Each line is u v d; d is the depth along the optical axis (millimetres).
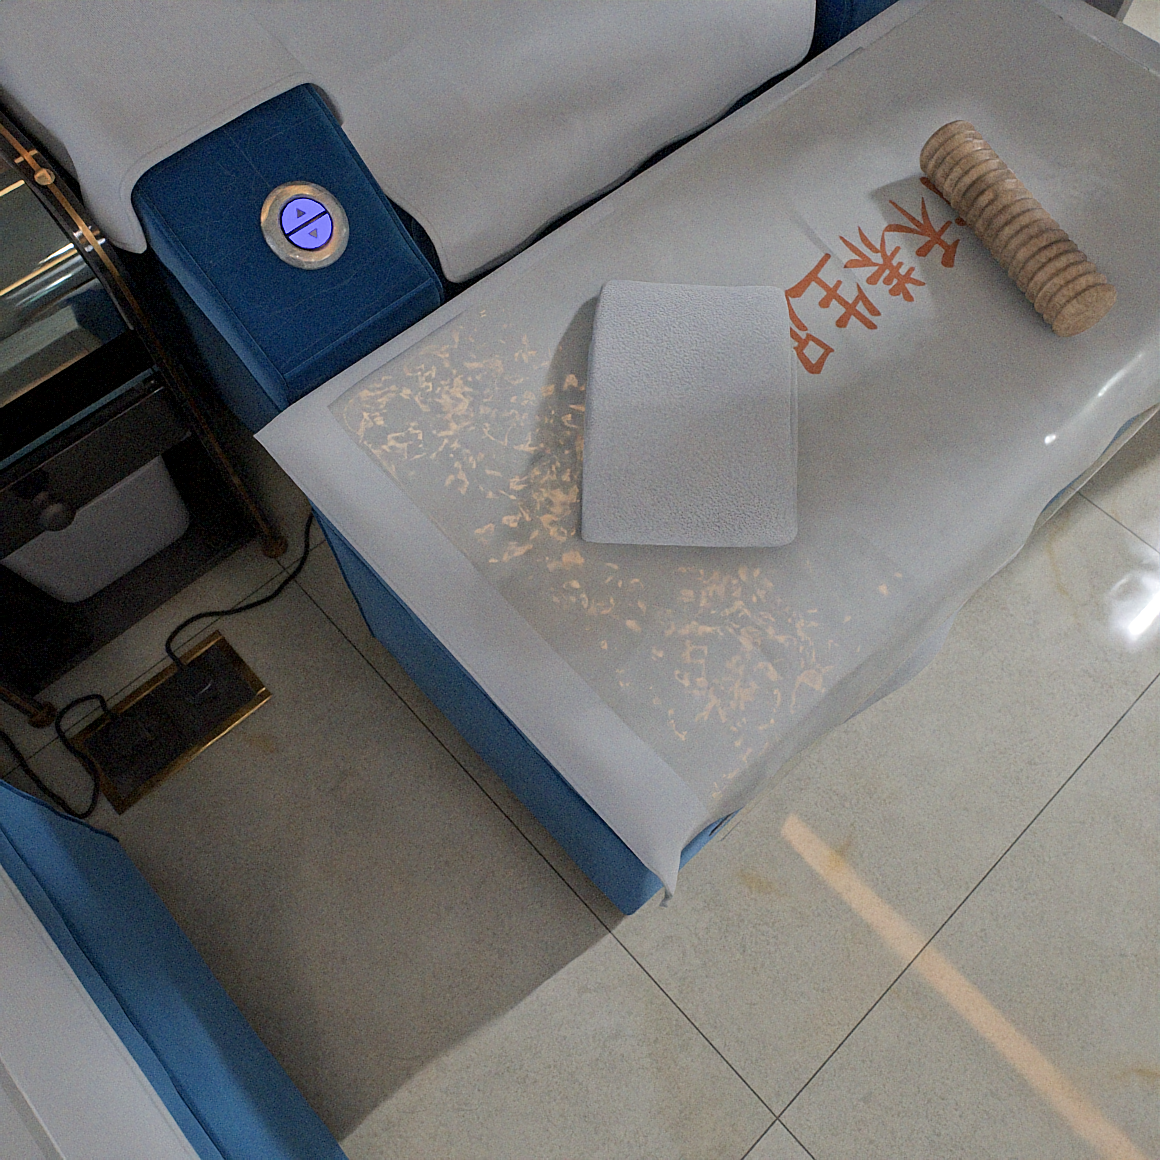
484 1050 963
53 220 763
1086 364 787
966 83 933
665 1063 960
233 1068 794
